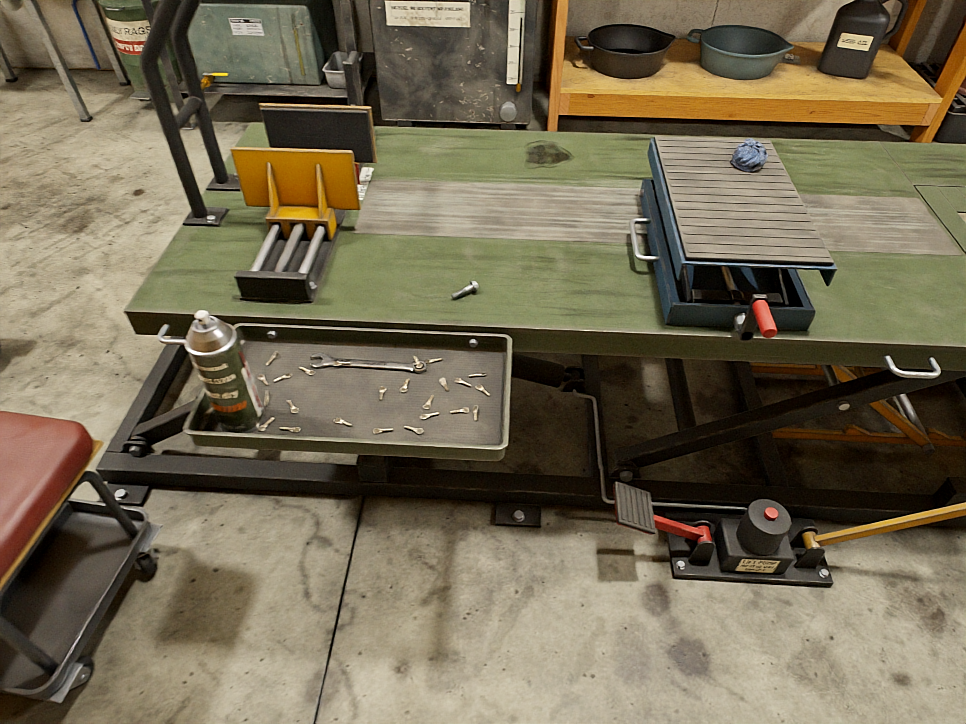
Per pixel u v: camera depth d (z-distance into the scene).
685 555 1.374
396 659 1.242
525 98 2.559
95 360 1.798
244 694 1.198
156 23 1.036
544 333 1.085
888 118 2.545
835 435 1.577
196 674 1.222
